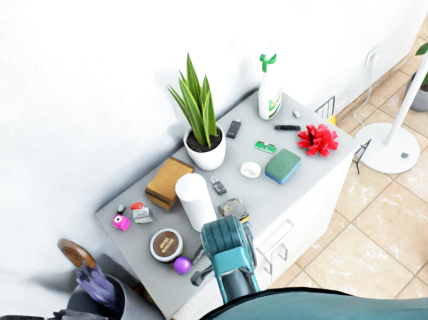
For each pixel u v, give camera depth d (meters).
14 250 0.957
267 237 1.020
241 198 0.999
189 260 0.924
